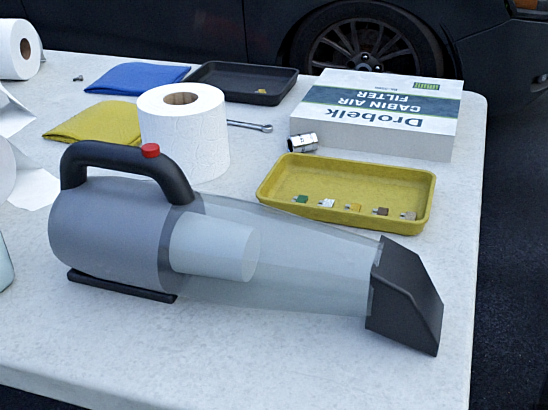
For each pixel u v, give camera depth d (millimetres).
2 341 526
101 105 946
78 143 531
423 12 2106
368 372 491
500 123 2630
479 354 1475
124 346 519
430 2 2078
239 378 487
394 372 491
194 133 720
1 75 1059
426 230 664
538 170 2264
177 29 2474
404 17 2131
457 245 639
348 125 814
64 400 511
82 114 921
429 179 727
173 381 485
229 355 509
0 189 717
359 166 753
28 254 636
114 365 501
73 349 517
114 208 528
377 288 480
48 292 582
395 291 476
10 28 1028
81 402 504
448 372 490
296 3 2220
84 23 2603
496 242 1874
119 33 2584
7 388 1403
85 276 582
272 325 539
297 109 854
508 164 2308
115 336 530
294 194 726
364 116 830
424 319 486
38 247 646
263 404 465
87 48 2715
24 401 1370
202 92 766
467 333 529
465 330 531
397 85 930
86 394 495
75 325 542
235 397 471
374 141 814
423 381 482
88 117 906
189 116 707
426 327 487
